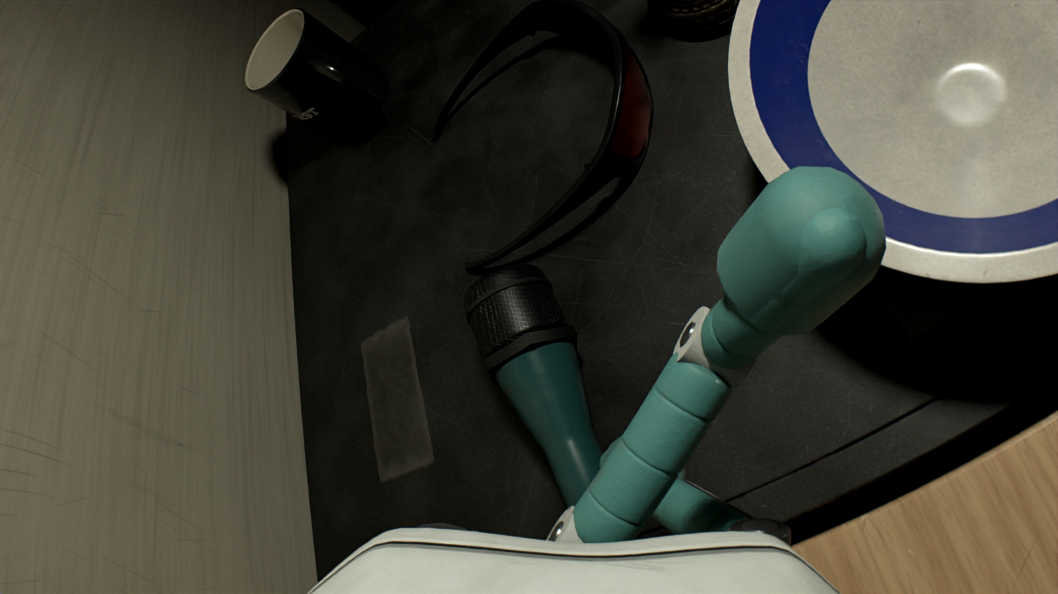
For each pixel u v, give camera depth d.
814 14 0.264
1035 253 0.151
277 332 0.494
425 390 0.374
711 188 0.314
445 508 0.323
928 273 0.172
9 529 0.254
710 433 0.256
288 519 0.388
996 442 0.706
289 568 0.363
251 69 0.534
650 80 0.372
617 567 0.051
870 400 0.218
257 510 0.375
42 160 0.410
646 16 0.396
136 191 0.465
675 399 0.112
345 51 0.521
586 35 0.420
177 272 0.451
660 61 0.373
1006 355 0.189
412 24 0.573
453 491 0.326
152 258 0.441
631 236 0.333
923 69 0.250
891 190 0.215
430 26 0.552
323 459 0.399
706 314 0.115
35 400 0.310
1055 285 0.186
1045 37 0.206
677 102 0.352
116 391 0.354
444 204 0.440
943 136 0.233
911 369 0.212
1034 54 0.211
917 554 0.177
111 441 0.331
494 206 0.409
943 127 0.236
